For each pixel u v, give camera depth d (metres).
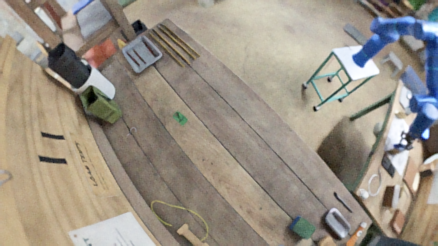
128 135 0.649
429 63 0.374
